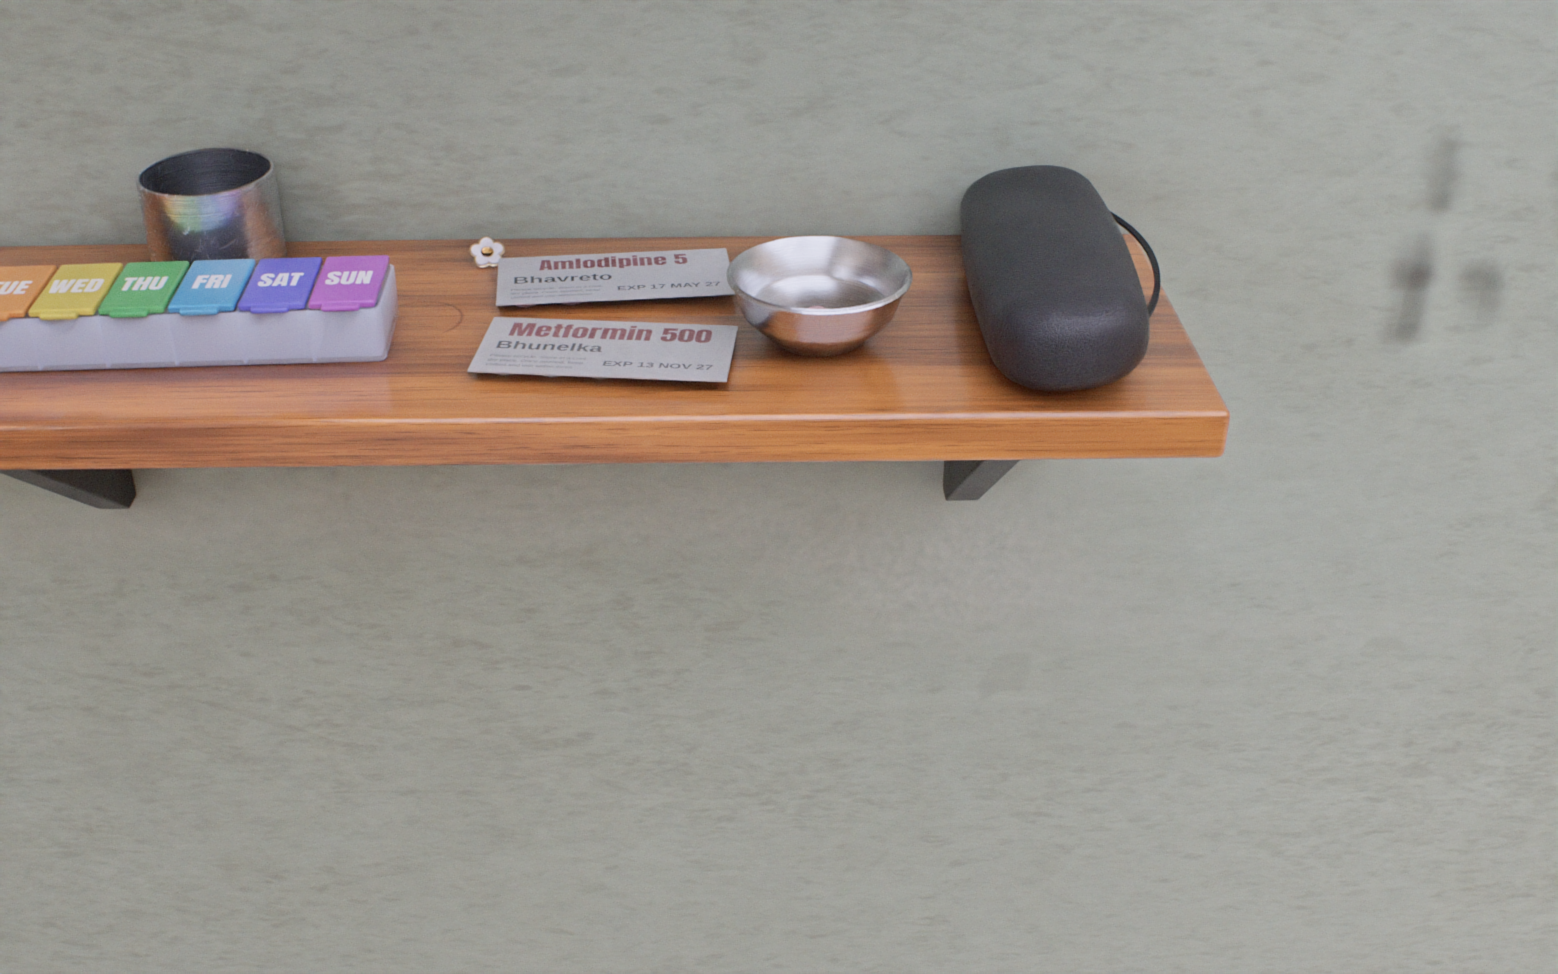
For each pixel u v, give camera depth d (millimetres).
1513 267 750
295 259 647
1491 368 776
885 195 726
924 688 867
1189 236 739
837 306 657
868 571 828
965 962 973
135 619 834
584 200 725
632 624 842
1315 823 923
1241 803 913
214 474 792
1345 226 738
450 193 721
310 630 840
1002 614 843
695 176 720
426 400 603
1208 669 864
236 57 688
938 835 920
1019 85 702
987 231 650
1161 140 716
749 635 847
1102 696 872
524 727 875
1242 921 961
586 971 970
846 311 602
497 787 896
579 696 865
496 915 945
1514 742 896
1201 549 826
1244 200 731
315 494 798
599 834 914
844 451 601
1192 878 942
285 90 696
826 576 829
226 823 906
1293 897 952
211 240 659
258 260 674
